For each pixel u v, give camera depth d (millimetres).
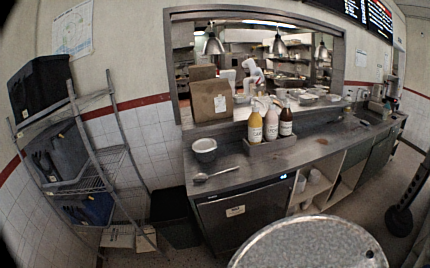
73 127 604
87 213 624
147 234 1108
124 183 1105
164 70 897
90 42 612
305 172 1336
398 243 760
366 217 1213
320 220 559
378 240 914
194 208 743
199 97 942
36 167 381
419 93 1772
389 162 1922
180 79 5366
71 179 524
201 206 752
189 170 828
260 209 923
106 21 604
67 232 561
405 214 898
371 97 1745
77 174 568
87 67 675
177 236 1029
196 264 1025
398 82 1455
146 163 1109
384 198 1347
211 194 706
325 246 446
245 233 1011
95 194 710
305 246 466
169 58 875
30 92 267
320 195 1329
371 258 321
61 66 454
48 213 439
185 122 1030
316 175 1159
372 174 1549
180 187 1233
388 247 789
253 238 506
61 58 438
